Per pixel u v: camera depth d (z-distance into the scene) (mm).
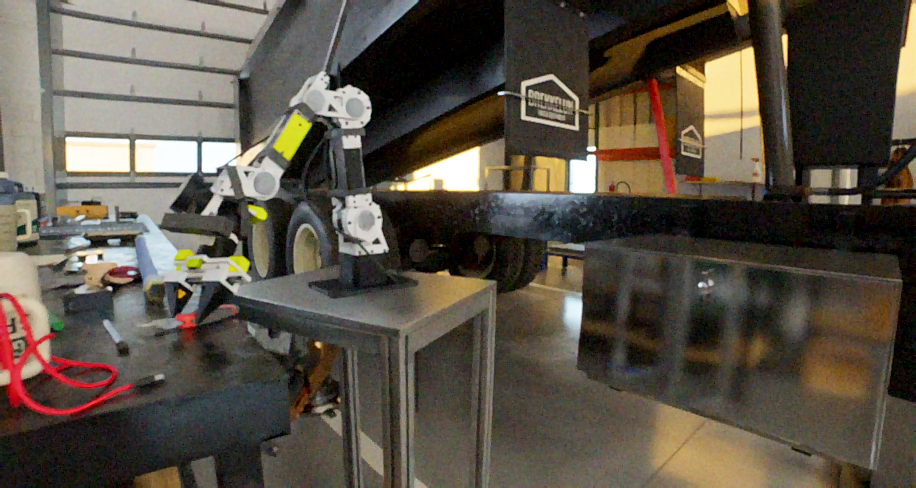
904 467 1300
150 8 5400
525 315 3945
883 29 1629
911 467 1288
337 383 2307
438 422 2055
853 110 1721
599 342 1471
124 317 662
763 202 1610
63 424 346
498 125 3815
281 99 3994
